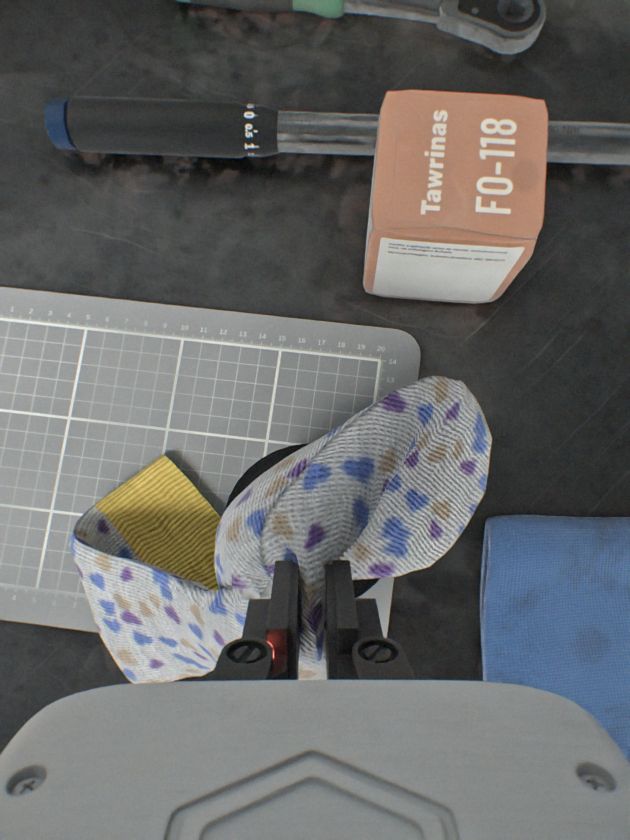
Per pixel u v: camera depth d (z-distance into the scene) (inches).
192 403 12.17
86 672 11.69
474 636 11.54
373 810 3.30
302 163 12.87
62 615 11.72
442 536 9.18
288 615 6.04
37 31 13.47
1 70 13.37
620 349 12.15
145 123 12.02
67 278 12.71
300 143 12.24
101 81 13.26
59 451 12.13
